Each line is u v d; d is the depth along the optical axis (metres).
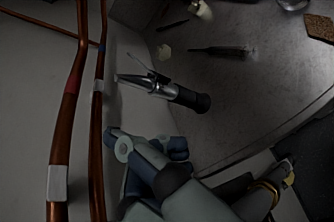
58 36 0.244
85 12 0.157
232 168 0.339
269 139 0.148
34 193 0.092
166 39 0.398
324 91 0.115
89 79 0.230
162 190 0.050
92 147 0.132
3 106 0.112
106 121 0.200
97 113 0.161
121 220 0.051
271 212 0.315
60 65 0.206
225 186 0.266
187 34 0.325
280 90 0.155
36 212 0.083
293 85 0.143
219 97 0.222
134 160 0.062
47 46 0.209
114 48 0.360
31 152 0.112
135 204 0.052
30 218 0.077
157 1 0.484
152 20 0.520
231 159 0.177
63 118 0.105
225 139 0.199
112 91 0.249
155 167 0.056
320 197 0.520
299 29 0.142
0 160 0.086
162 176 0.052
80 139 0.158
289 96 0.145
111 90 0.249
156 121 0.274
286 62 0.153
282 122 0.146
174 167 0.055
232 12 0.233
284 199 0.433
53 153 0.086
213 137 0.215
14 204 0.076
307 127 0.679
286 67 0.153
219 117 0.215
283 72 0.155
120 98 0.251
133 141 0.067
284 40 0.158
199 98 0.218
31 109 0.136
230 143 0.192
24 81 0.147
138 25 0.536
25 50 0.172
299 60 0.141
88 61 0.258
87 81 0.225
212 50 0.233
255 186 0.232
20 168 0.096
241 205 0.157
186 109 0.274
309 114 0.120
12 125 0.111
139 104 0.275
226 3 0.248
